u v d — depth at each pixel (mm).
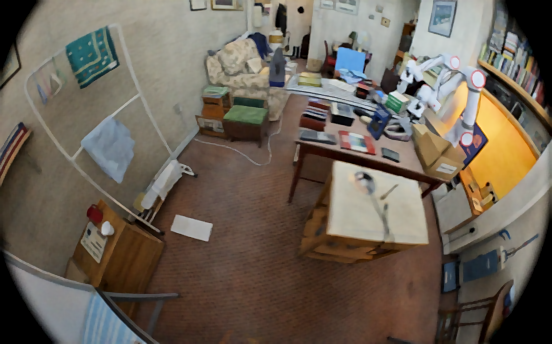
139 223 1081
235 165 1550
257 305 776
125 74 742
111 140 641
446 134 741
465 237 609
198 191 1347
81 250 423
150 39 803
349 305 734
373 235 441
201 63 1549
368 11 2055
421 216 461
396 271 840
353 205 520
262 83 1627
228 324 665
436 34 911
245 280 893
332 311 722
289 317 717
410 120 733
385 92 3072
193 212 1212
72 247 408
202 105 1848
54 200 330
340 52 2186
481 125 703
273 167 1541
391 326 527
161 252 949
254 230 1143
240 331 636
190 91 1551
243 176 1467
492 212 369
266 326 672
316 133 736
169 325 572
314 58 3442
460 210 738
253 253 1026
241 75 1666
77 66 277
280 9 2817
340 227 470
